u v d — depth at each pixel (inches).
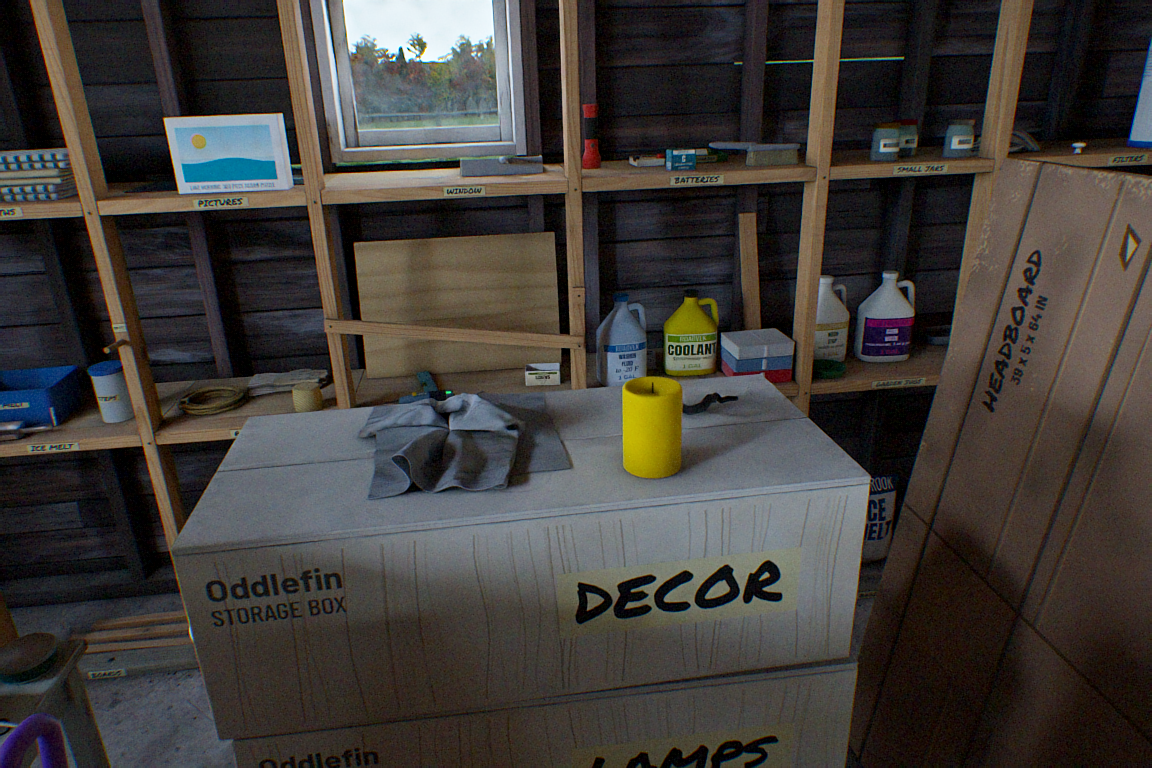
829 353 104.09
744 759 38.87
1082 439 57.30
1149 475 51.74
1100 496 55.49
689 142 107.17
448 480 34.24
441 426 38.74
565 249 110.46
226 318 106.30
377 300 103.36
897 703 78.32
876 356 104.33
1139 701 51.49
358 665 33.83
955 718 69.46
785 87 106.06
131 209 81.54
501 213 107.64
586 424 40.25
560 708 36.30
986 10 105.58
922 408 126.79
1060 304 60.28
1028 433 62.75
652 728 37.42
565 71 81.73
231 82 97.83
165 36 92.00
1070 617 57.47
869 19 104.19
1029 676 61.09
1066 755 57.11
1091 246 57.62
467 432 37.71
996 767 64.08
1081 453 57.38
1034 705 60.41
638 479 34.59
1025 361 63.59
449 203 106.34
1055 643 58.72
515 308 105.56
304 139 81.08
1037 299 62.71
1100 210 56.98
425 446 35.87
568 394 44.14
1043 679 59.67
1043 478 60.88
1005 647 63.79
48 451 89.69
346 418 41.96
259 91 98.59
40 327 105.72
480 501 33.22
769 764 39.20
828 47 84.00
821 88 86.15
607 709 36.66
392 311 103.83
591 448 37.63
